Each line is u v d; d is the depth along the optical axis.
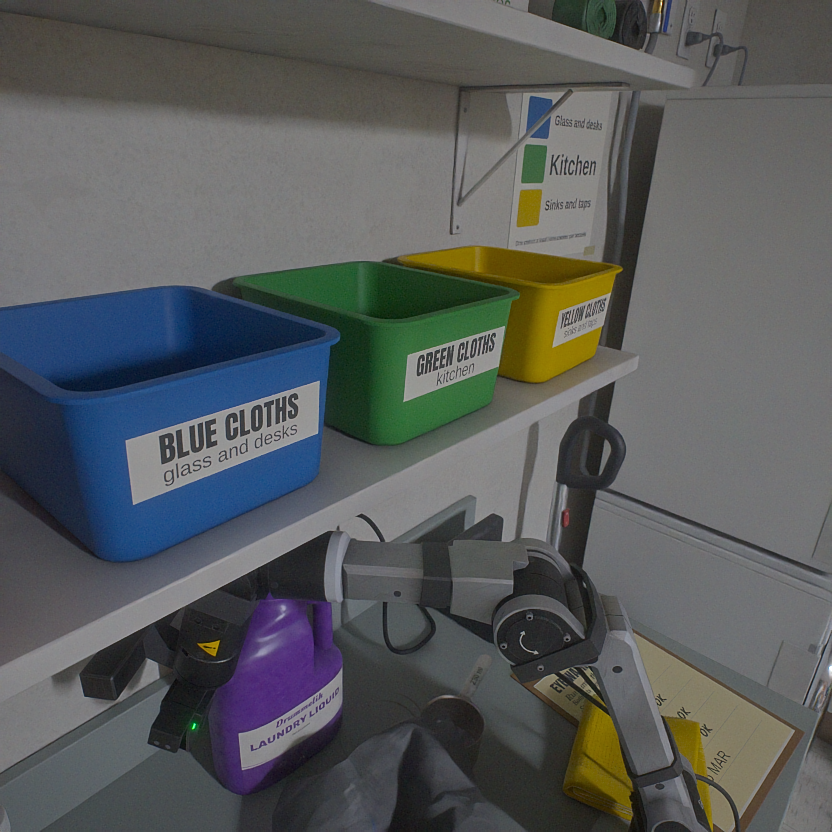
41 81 0.496
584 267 0.861
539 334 0.723
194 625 0.526
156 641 0.562
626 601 1.501
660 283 1.248
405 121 0.800
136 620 0.377
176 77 0.573
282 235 0.710
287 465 0.478
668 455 1.333
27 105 0.494
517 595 0.481
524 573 0.502
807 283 1.081
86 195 0.545
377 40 0.512
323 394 0.485
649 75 0.668
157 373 0.608
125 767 0.736
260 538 0.439
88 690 0.521
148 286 0.610
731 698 0.877
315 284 0.728
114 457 0.366
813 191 1.041
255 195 0.669
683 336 1.245
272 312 0.526
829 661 1.364
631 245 1.433
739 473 1.244
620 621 0.501
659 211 1.212
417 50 0.555
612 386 1.595
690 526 1.347
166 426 0.384
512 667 0.484
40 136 0.507
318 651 0.762
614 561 1.494
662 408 1.314
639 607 1.482
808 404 1.130
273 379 0.437
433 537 1.110
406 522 1.068
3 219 0.504
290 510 0.474
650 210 1.223
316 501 0.487
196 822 0.690
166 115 0.576
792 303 1.104
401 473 0.538
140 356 0.591
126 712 0.714
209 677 0.549
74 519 0.409
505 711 0.845
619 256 1.315
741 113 1.079
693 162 1.149
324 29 0.474
